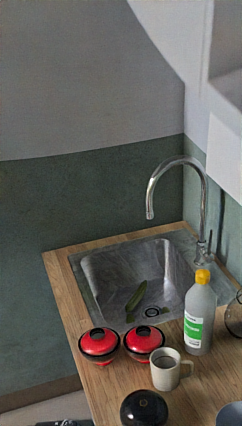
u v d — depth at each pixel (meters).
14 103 1.075
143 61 1.113
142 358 0.951
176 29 0.527
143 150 1.249
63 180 1.230
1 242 1.314
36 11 1.018
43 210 1.281
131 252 1.391
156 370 0.886
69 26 1.040
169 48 0.553
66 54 1.058
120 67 1.102
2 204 1.221
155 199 1.399
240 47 0.474
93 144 1.185
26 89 1.067
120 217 1.406
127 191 1.336
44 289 1.531
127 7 1.061
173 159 0.974
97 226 1.400
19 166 1.161
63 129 1.135
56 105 1.099
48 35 1.036
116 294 1.468
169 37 0.548
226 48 0.468
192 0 0.484
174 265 1.413
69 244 1.416
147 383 0.973
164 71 1.141
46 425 1.869
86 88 1.099
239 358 1.017
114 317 1.387
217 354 1.028
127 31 1.077
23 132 1.112
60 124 1.125
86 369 1.008
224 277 1.232
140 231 1.430
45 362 1.858
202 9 0.467
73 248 1.372
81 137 1.162
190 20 0.493
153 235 1.402
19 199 1.227
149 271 1.482
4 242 1.318
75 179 1.241
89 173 1.242
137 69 1.116
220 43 0.463
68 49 1.055
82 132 1.154
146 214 1.072
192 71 0.504
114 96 1.129
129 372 0.997
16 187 1.198
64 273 1.277
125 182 1.308
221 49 0.466
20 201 1.233
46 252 1.362
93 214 1.358
